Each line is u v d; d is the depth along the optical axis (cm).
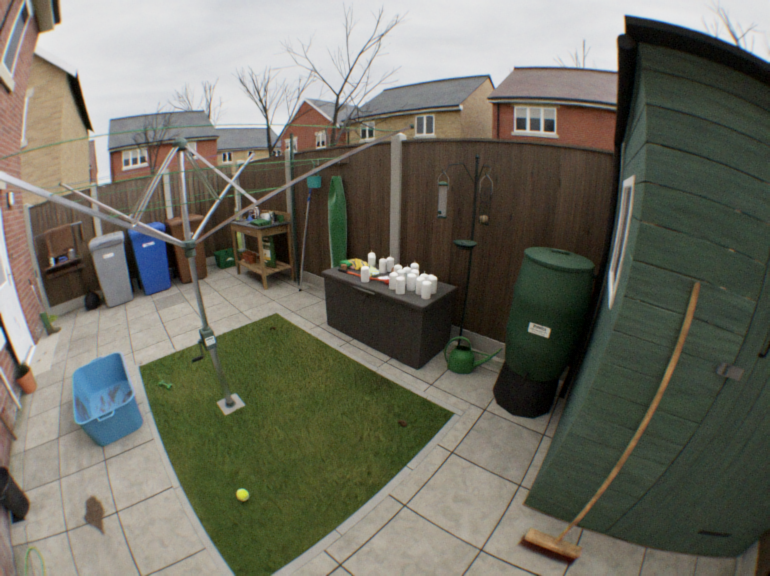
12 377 111.9
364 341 266.6
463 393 204.4
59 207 251.1
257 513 111.4
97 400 155.6
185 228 138.0
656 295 62.9
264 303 346.7
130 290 332.1
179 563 71.9
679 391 59.3
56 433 108.5
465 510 117.3
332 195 312.0
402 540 103.7
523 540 90.6
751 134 24.6
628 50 43.2
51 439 101.1
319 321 307.7
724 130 32.6
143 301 339.5
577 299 140.8
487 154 204.3
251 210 420.3
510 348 176.3
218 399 188.2
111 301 309.5
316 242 376.9
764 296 32.4
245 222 400.5
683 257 54.3
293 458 148.8
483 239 227.2
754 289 35.7
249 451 149.4
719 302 46.7
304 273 413.5
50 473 76.8
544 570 76.3
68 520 57.6
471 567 86.7
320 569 87.5
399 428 174.7
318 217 360.2
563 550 76.8
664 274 59.9
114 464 111.2
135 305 326.2
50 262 247.9
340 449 157.9
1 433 61.5
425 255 269.9
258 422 171.4
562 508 98.4
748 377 37.4
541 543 84.1
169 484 113.9
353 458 152.0
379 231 299.5
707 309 50.3
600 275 148.8
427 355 237.3
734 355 42.8
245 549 90.7
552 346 152.0
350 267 285.4
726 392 44.6
